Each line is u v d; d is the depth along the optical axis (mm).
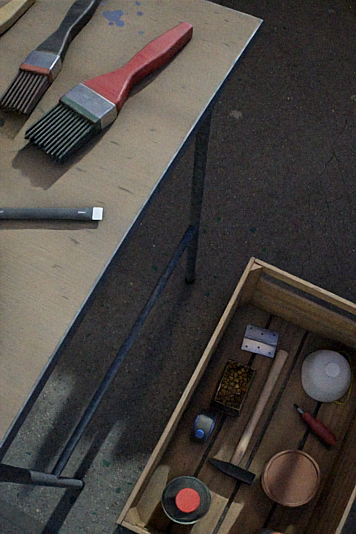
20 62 542
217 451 1103
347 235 1324
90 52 548
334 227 1332
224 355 1188
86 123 487
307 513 1050
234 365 1153
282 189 1374
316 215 1345
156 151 495
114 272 1273
